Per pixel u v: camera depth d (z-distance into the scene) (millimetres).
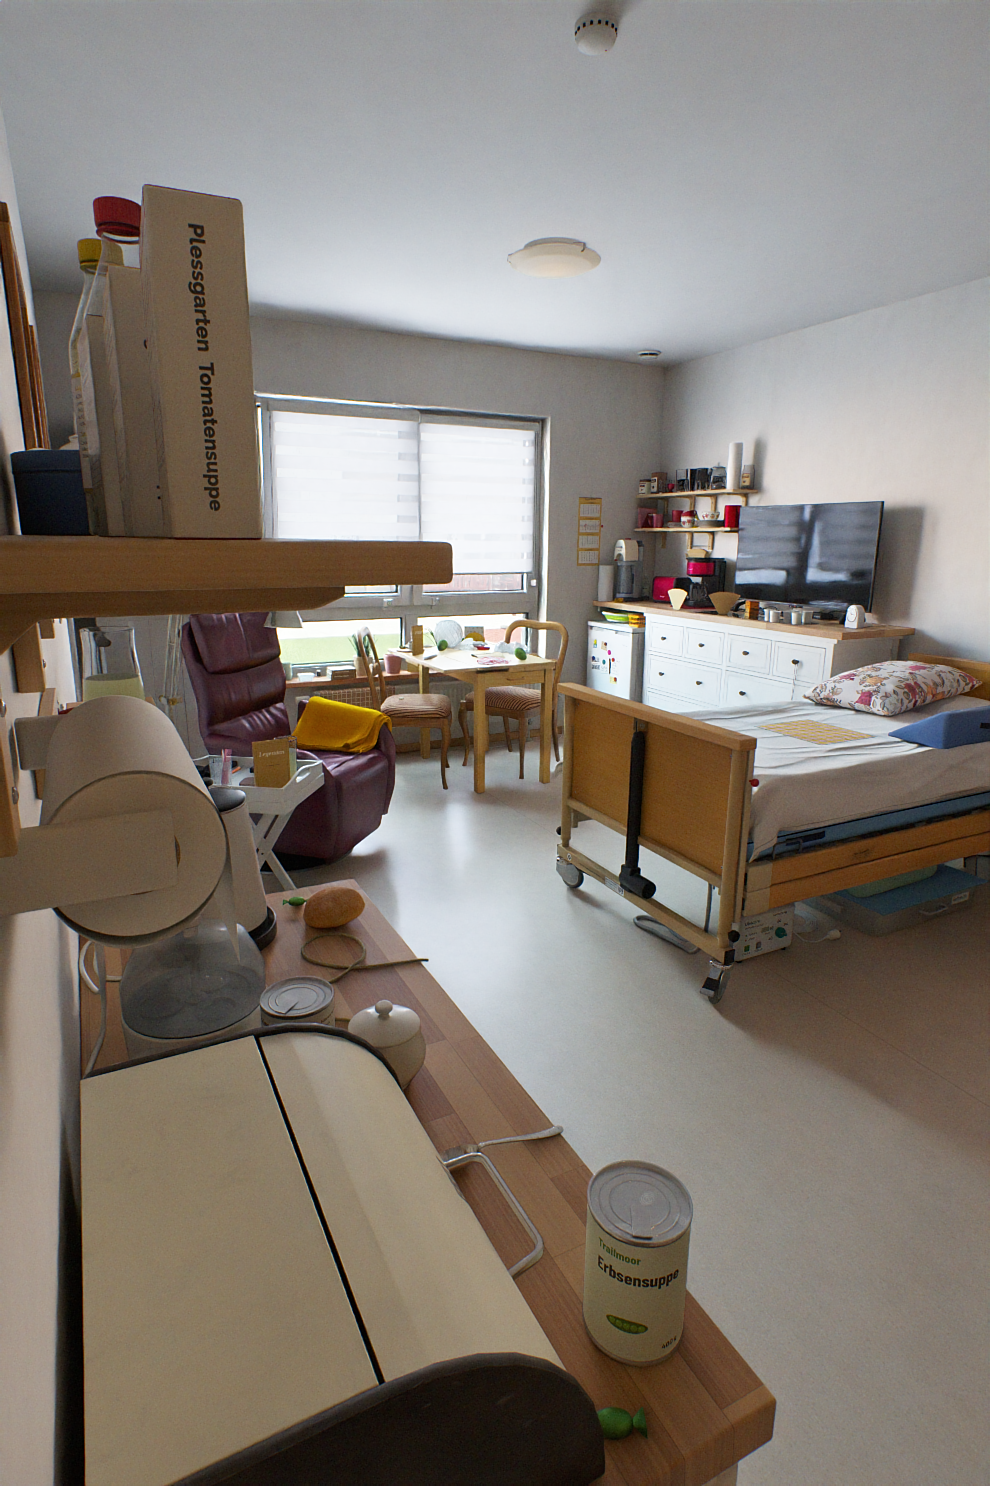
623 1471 515
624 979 2703
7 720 571
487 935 2994
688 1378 573
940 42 1984
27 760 608
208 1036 842
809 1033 2415
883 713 3435
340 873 3533
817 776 2593
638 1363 579
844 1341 1489
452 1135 803
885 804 2681
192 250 300
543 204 2969
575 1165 766
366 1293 476
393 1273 491
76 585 282
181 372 307
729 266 3630
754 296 4078
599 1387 566
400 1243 517
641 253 3473
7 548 271
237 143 2523
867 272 3698
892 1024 2463
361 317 4526
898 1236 1714
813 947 2924
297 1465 396
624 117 2349
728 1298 1571
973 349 3841
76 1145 733
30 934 558
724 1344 597
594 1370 578
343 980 1081
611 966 2784
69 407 4214
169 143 2526
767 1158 1927
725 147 2525
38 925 621
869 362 4337
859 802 2624
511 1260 665
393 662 5313
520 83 2177
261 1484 388
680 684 5167
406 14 1893
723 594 4919
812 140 2477
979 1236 1715
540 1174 755
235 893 1122
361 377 4849
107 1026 976
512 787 4762
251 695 3683
